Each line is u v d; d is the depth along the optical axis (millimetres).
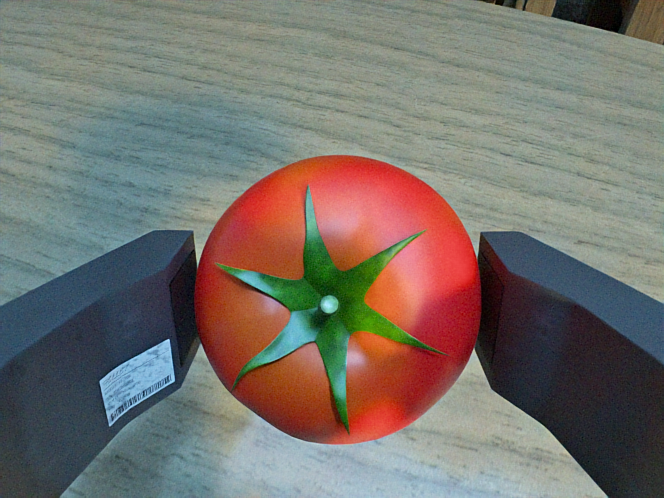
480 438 290
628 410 67
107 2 632
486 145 457
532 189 422
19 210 396
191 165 432
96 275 86
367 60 543
